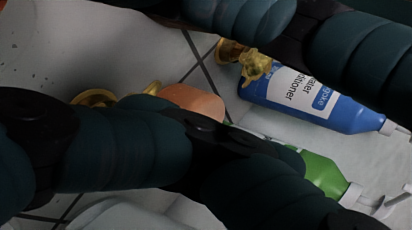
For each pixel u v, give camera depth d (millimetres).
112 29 170
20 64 131
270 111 450
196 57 260
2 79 127
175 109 67
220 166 57
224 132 64
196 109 230
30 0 116
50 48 142
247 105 424
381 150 383
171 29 213
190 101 232
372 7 322
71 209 220
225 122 337
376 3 311
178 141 54
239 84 360
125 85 206
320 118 327
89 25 154
